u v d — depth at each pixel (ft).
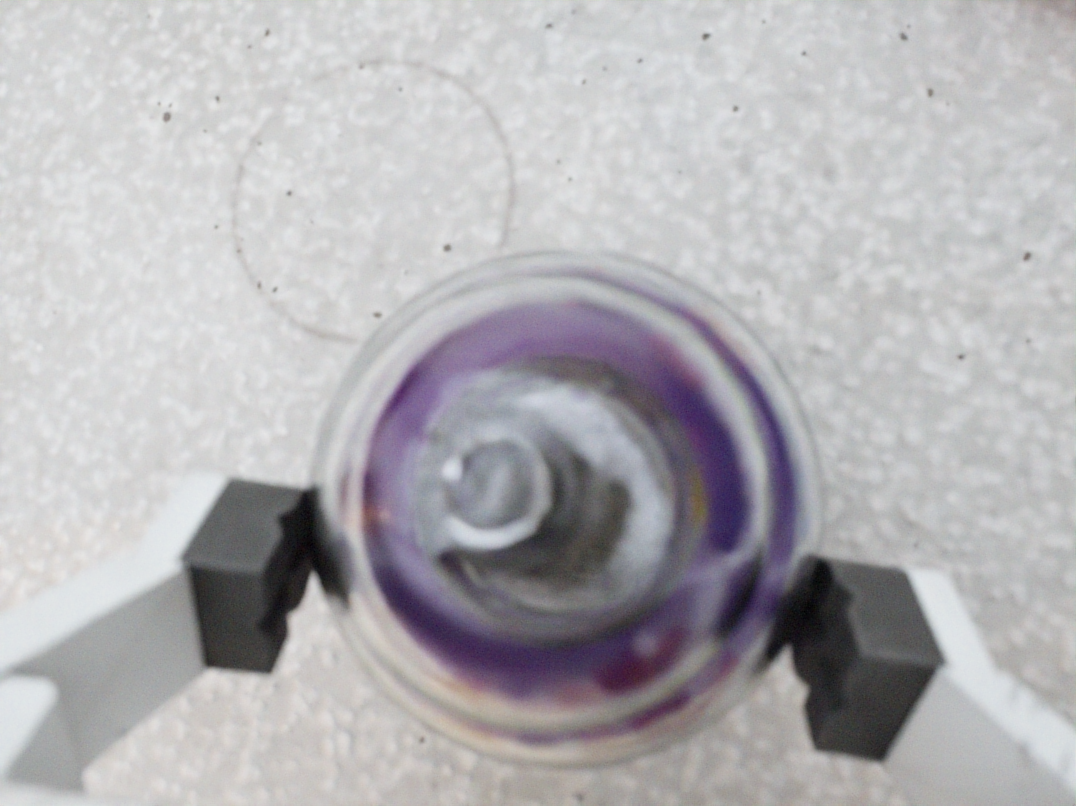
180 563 0.286
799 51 0.662
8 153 0.775
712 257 0.651
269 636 0.306
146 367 0.719
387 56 0.723
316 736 0.650
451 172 0.698
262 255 0.716
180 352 0.716
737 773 0.595
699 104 0.670
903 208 0.632
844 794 0.582
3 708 0.226
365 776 0.639
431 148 0.704
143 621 0.277
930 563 0.594
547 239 0.675
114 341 0.728
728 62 0.671
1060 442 0.591
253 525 0.304
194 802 0.658
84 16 0.782
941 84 0.640
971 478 0.597
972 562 0.589
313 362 0.694
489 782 0.623
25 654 0.242
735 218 0.652
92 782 0.675
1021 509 0.589
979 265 0.617
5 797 0.185
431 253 0.690
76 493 0.714
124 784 0.670
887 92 0.646
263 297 0.710
